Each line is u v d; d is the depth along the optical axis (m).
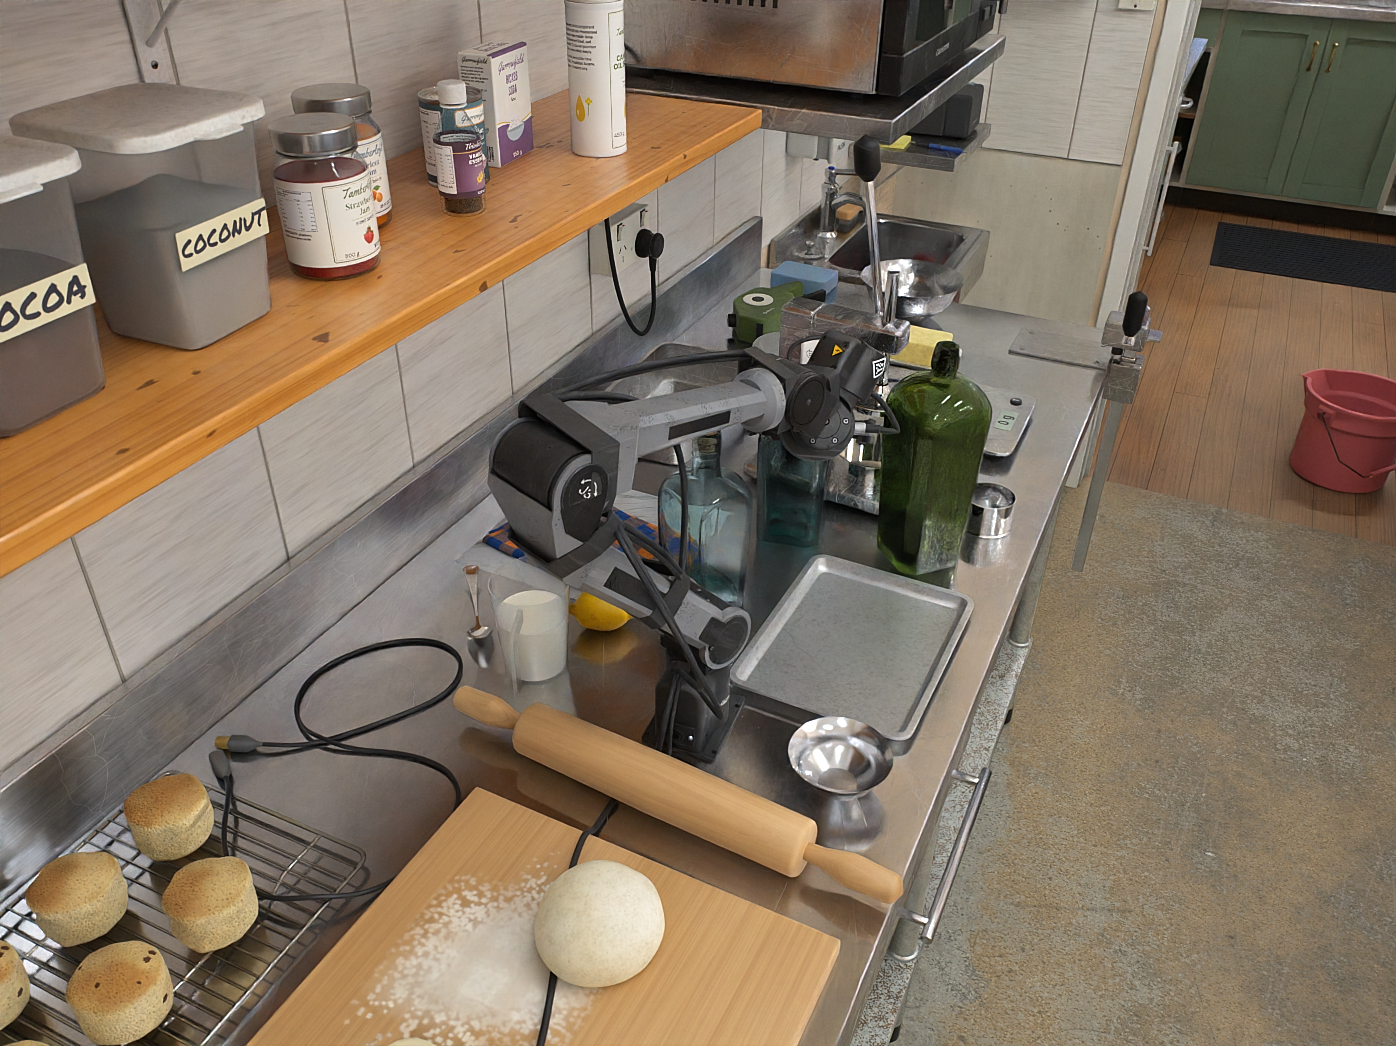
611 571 0.915
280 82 1.033
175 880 0.896
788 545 1.400
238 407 0.724
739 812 0.972
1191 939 1.973
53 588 0.948
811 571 1.339
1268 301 4.390
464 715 1.143
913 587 1.314
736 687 1.182
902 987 1.646
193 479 1.057
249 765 1.083
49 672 0.965
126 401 0.726
